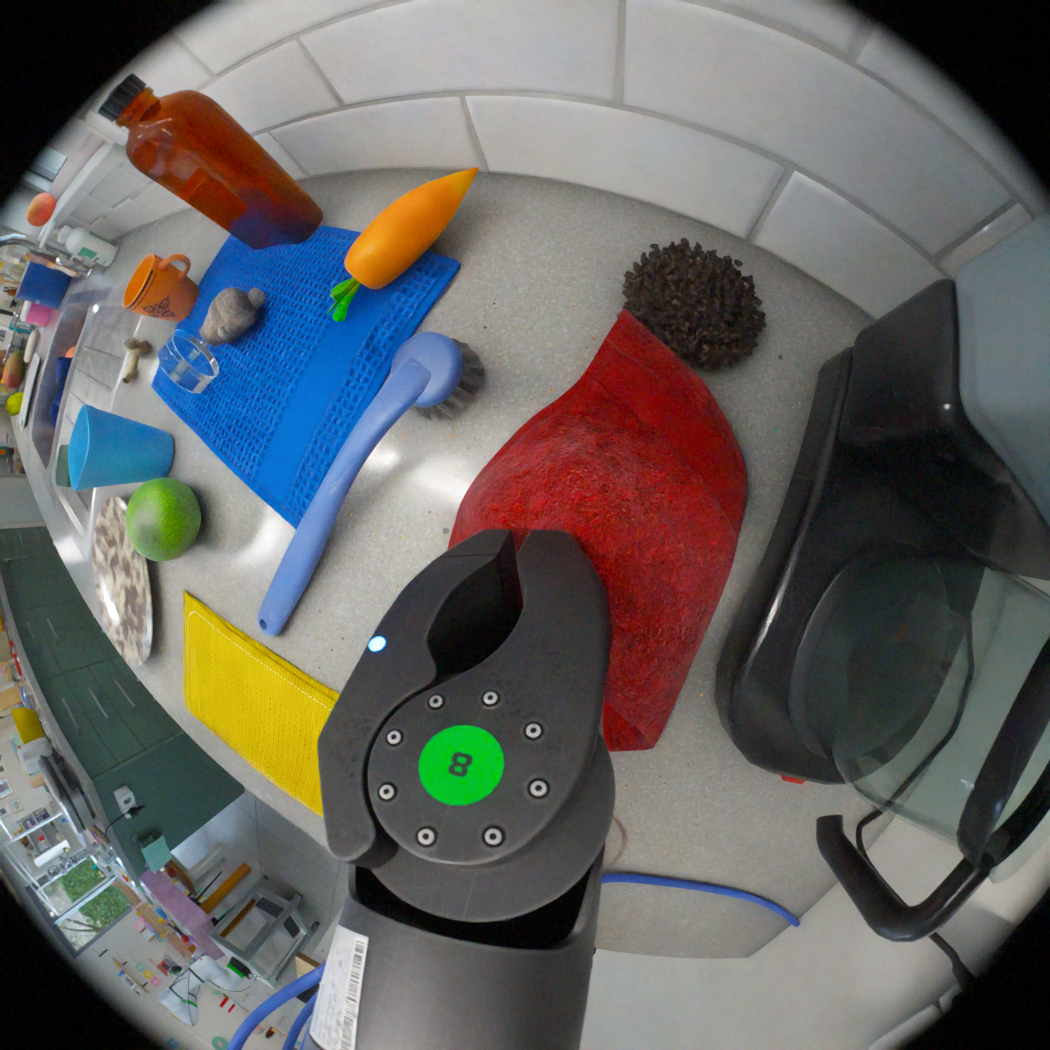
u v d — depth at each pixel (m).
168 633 0.265
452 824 0.056
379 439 0.183
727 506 0.168
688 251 0.167
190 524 0.213
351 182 0.208
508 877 0.056
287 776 0.240
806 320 0.177
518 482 0.184
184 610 0.250
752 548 0.194
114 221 0.215
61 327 0.337
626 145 0.137
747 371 0.186
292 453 0.224
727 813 0.206
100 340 0.281
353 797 0.060
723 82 0.070
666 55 0.066
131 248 0.262
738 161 0.116
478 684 0.082
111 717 0.764
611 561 0.161
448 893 0.053
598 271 0.193
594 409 0.196
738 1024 0.138
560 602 0.103
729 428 0.170
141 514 0.177
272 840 1.459
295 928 1.351
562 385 0.202
